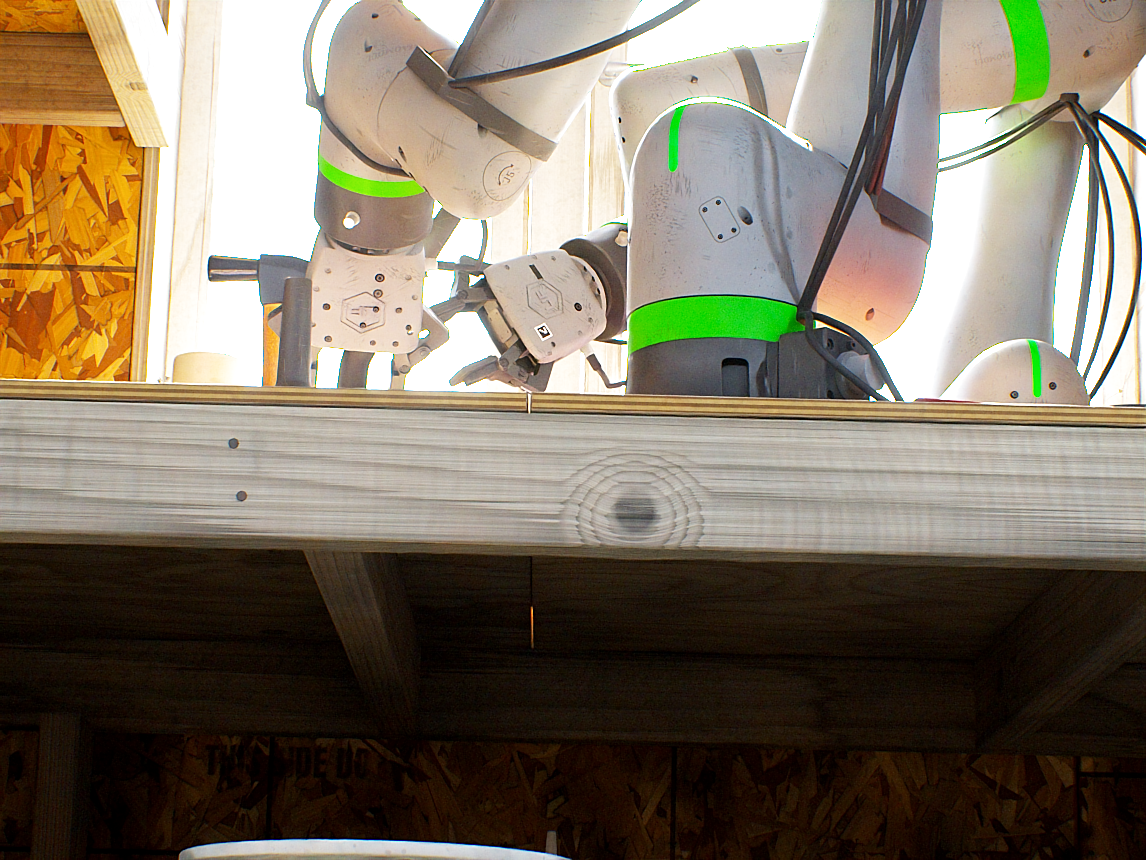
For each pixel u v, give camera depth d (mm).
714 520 1793
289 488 1794
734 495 1797
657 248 1949
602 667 2724
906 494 1799
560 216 3058
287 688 2715
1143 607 1957
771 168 1950
